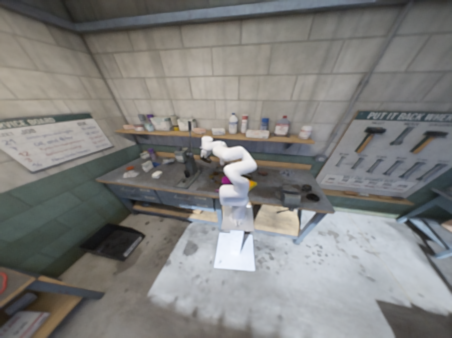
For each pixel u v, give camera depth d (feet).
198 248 4.696
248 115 4.167
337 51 2.901
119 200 5.425
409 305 3.433
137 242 4.747
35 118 3.057
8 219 2.942
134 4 3.021
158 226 5.485
